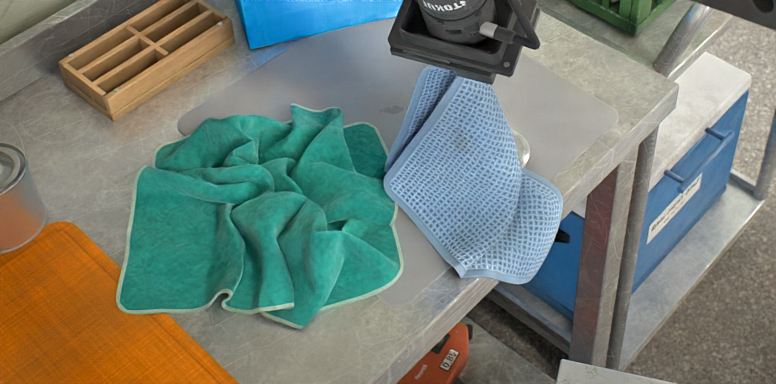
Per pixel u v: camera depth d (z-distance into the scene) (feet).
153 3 4.403
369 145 3.854
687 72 6.263
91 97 3.982
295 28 4.250
